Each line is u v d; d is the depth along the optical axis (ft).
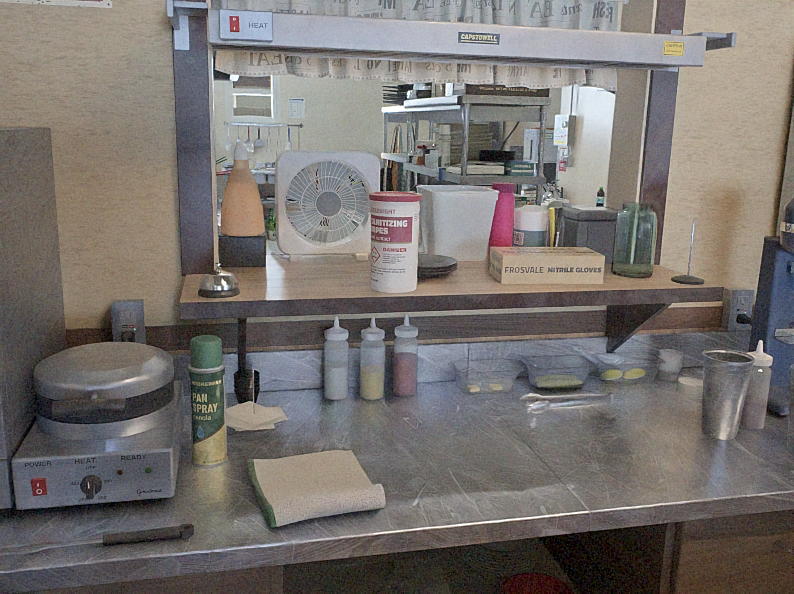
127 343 4.729
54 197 5.222
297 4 5.853
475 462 4.813
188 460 4.743
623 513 4.284
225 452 4.718
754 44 6.362
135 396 4.243
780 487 4.568
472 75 6.322
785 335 5.932
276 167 6.126
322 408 5.660
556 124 22.341
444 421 5.467
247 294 5.057
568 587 5.238
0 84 5.148
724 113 6.440
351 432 5.234
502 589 5.198
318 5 5.980
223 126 33.789
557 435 5.266
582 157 21.304
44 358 4.816
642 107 6.276
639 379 6.487
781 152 6.650
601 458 4.914
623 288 5.534
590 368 6.606
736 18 6.273
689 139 6.418
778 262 5.818
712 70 6.327
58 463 3.985
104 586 3.746
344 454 4.705
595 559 5.451
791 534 4.687
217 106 33.545
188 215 5.569
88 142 5.354
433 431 5.284
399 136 20.880
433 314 6.238
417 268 5.629
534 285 5.564
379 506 4.120
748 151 6.573
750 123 6.517
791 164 6.492
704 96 6.362
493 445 5.076
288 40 4.780
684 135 6.400
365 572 5.899
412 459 4.835
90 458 4.018
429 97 14.847
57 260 5.262
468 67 6.276
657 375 6.604
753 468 4.819
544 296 5.344
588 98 20.857
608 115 19.799
